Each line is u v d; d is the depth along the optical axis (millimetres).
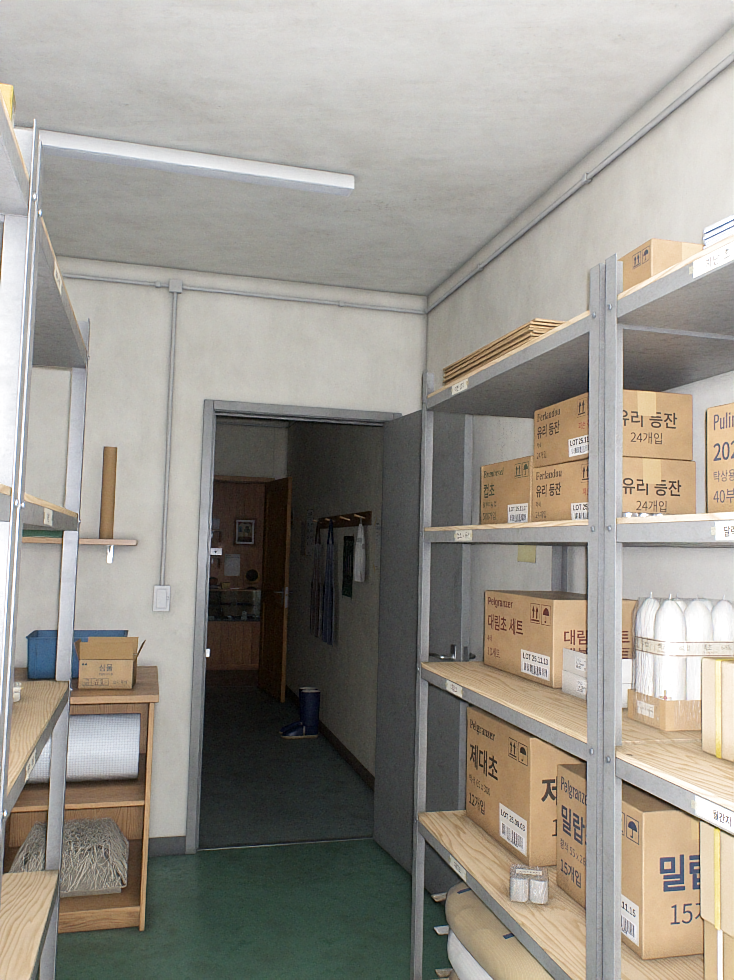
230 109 2479
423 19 2034
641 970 1600
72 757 3159
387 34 2097
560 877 1983
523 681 2224
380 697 3997
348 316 4147
